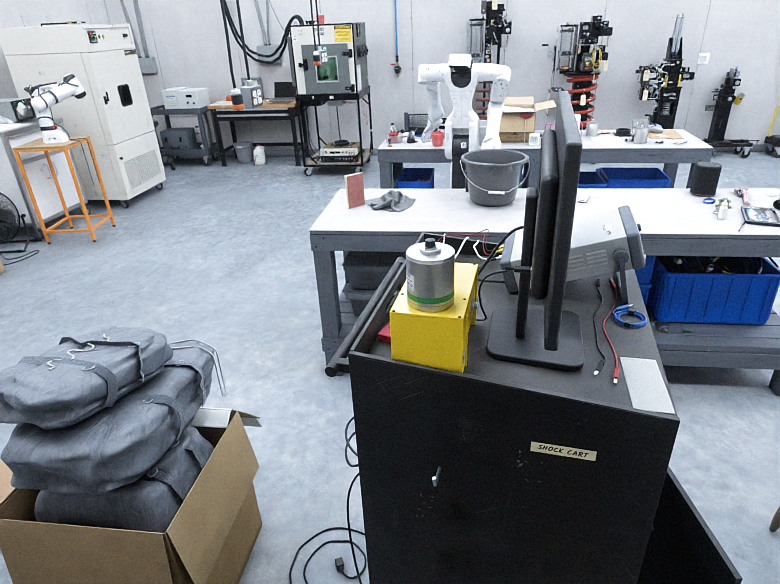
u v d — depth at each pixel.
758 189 2.895
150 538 1.429
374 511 1.242
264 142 7.964
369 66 7.288
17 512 1.580
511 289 1.359
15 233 4.912
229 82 7.624
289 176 6.942
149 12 7.325
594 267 1.279
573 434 0.993
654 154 3.872
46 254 4.812
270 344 3.317
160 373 1.703
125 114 5.770
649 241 2.412
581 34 6.434
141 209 5.909
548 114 7.281
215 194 6.327
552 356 1.088
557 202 0.823
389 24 7.018
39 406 1.339
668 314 2.788
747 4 6.425
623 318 1.242
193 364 1.764
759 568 1.880
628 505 1.035
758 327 2.745
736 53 6.673
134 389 1.614
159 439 1.506
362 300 2.932
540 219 0.856
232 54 7.442
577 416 0.972
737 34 6.579
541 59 6.981
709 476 2.255
